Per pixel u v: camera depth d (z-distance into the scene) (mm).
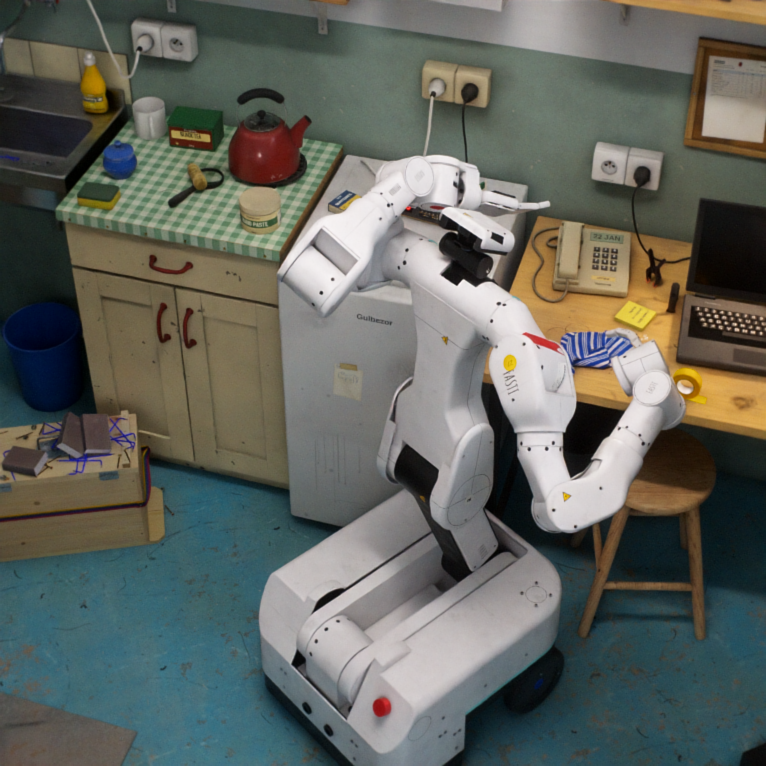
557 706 3434
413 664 3059
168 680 3488
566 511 2568
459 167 2789
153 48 3670
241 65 3679
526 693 3350
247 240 3407
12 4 3773
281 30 3578
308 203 3533
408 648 3084
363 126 3685
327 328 3392
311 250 2635
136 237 3505
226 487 3993
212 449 3905
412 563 3287
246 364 3674
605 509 2582
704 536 3857
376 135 3690
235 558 3793
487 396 3611
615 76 3381
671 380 2737
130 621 3628
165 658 3539
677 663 3532
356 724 3085
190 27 3630
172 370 3759
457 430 2867
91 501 3693
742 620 3635
